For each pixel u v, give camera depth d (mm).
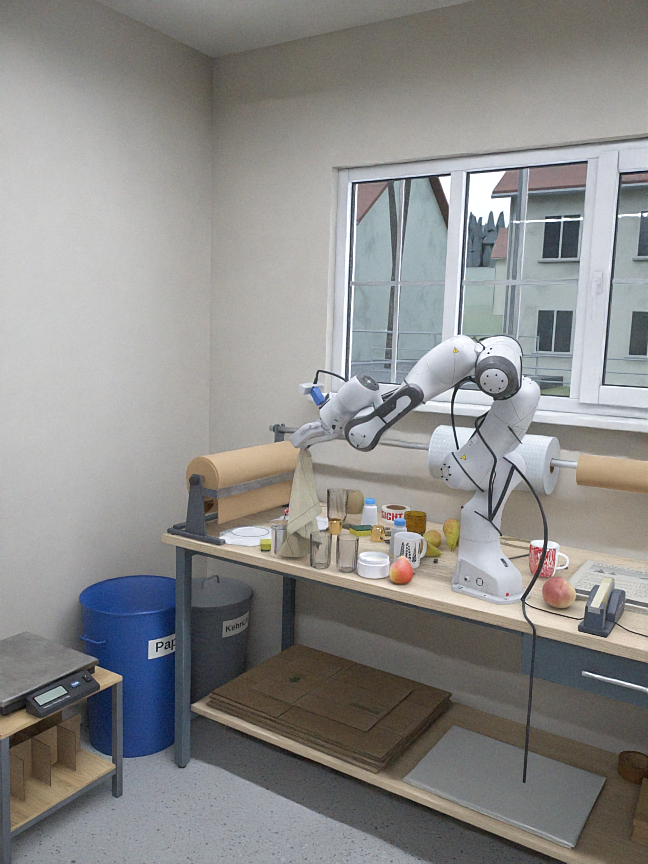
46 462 2665
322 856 2229
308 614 3178
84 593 2802
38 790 2306
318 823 2376
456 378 1910
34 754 2360
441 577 2166
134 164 2870
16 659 2394
